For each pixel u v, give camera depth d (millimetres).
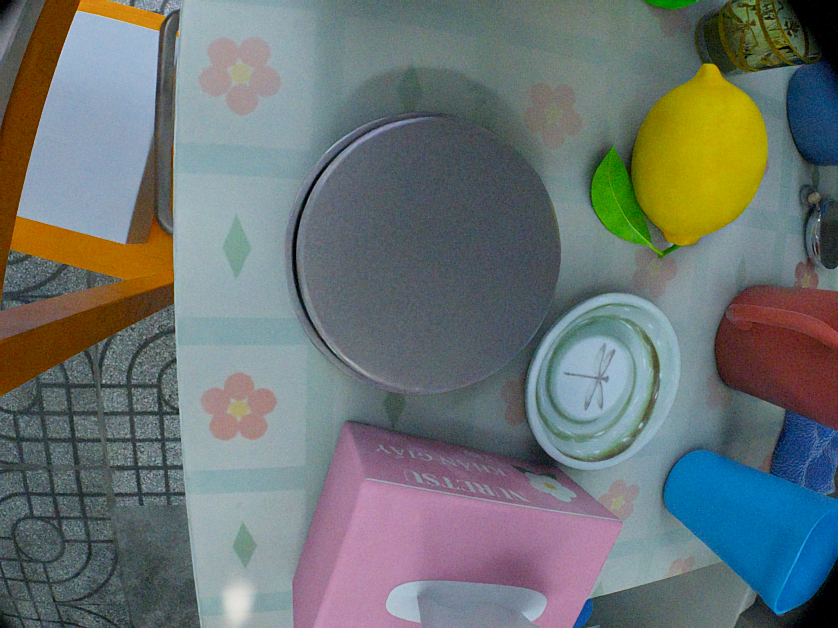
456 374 190
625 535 275
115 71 554
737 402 280
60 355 305
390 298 177
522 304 192
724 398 275
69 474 924
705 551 300
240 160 183
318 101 187
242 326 195
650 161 194
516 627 170
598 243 231
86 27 532
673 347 227
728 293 261
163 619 1036
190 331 191
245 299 194
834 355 188
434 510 166
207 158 180
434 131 170
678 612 523
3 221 201
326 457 216
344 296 173
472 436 233
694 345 260
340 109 189
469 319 187
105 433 931
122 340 909
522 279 190
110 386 918
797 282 277
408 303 179
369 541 162
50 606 958
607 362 236
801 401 211
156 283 554
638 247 238
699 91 177
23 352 250
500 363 194
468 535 172
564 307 233
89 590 977
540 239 189
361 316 176
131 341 914
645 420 238
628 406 242
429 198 174
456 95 200
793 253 271
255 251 191
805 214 269
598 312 223
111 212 586
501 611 177
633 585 286
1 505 894
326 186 164
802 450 285
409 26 190
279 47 179
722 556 221
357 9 183
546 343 207
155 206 249
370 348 179
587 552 189
